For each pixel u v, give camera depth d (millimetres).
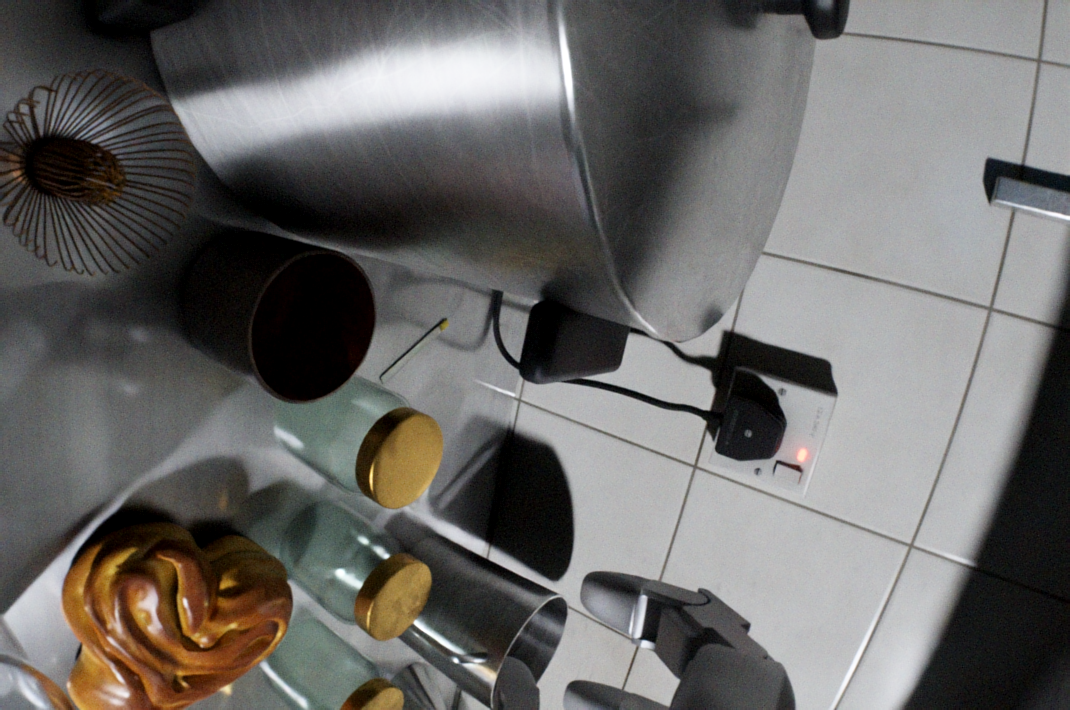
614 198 151
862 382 440
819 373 459
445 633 470
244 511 365
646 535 554
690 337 245
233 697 390
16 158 193
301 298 351
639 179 157
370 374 432
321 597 448
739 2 171
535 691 195
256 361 334
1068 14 324
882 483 435
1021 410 373
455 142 157
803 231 458
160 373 293
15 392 229
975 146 377
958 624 401
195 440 322
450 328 495
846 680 453
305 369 323
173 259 282
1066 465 355
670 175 169
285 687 436
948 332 401
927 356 411
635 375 551
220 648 312
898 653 428
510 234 179
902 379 423
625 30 129
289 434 382
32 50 194
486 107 142
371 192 201
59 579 264
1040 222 356
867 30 411
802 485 441
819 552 465
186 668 300
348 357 319
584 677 602
